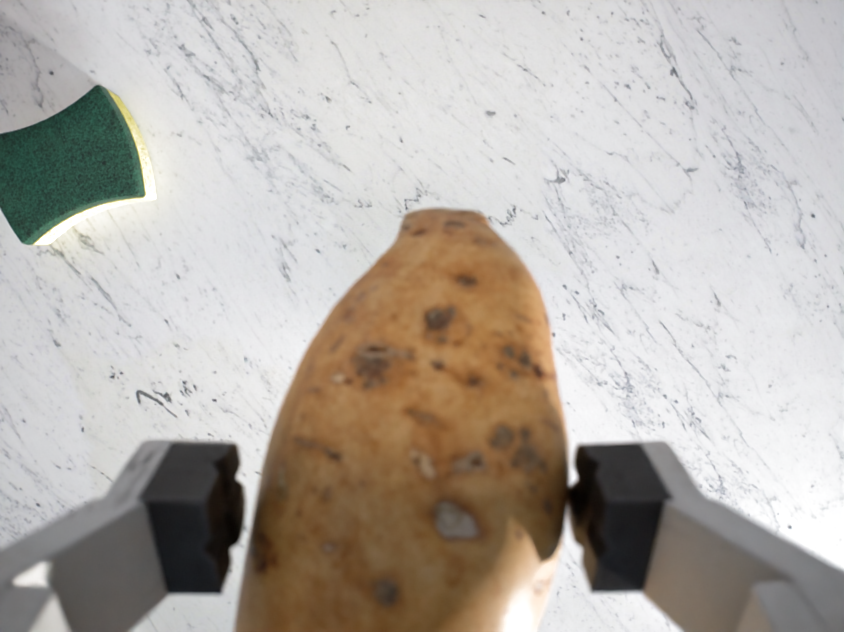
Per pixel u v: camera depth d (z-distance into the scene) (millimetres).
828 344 396
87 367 381
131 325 381
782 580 69
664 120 384
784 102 386
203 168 377
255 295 382
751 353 395
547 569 91
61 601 71
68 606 72
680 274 390
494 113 381
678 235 389
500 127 381
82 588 74
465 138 381
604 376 392
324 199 380
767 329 394
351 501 84
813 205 390
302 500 88
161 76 373
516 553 85
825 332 396
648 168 386
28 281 377
